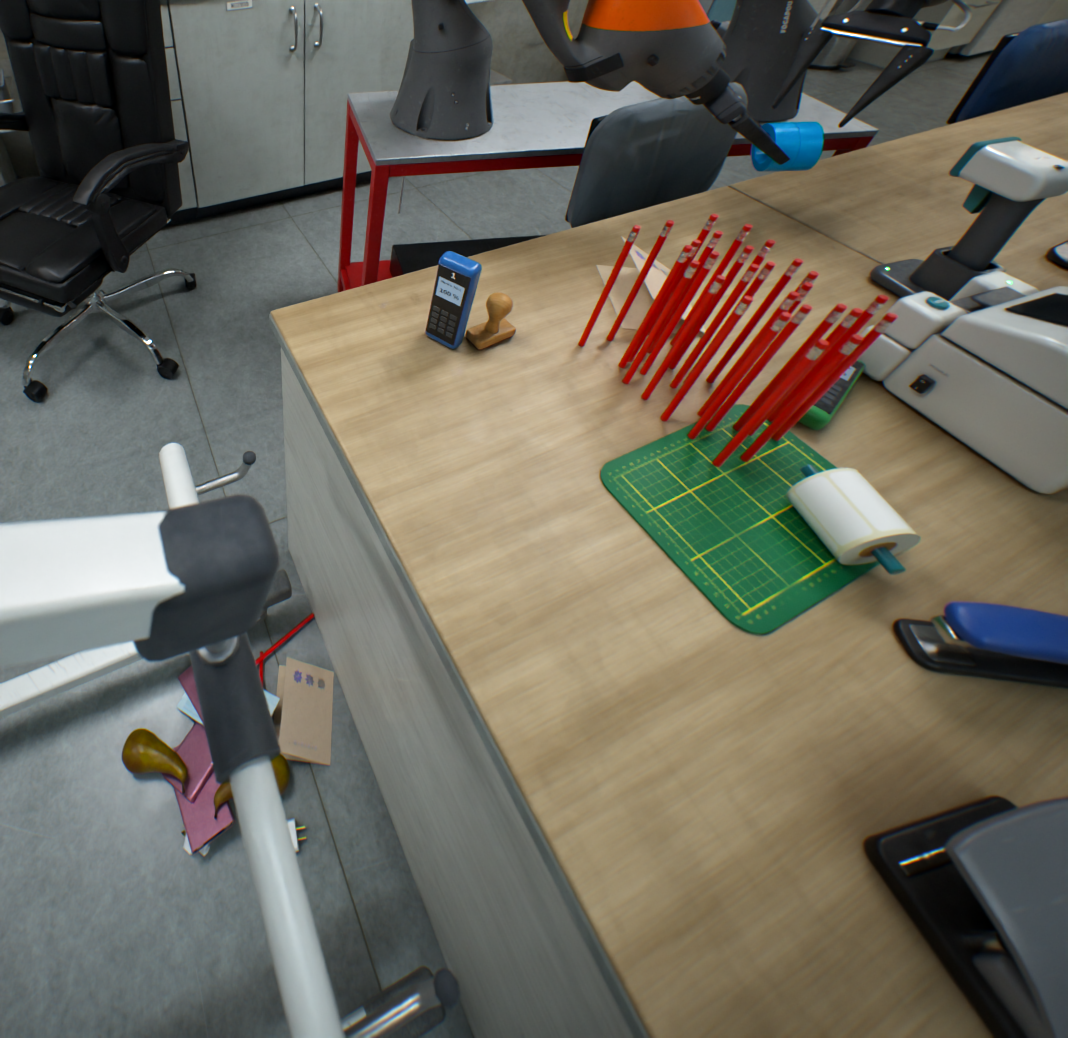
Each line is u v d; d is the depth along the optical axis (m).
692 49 0.748
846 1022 0.322
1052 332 0.536
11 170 2.218
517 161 1.217
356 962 0.807
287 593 1.065
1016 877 0.318
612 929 0.351
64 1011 0.781
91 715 1.038
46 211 1.519
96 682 1.078
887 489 0.569
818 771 0.406
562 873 0.374
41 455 1.468
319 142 2.215
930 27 0.750
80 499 1.370
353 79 2.099
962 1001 0.327
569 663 0.461
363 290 0.826
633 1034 0.335
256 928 0.835
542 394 0.672
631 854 0.376
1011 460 0.567
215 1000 0.785
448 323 0.704
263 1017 0.773
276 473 1.410
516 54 2.947
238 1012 0.776
